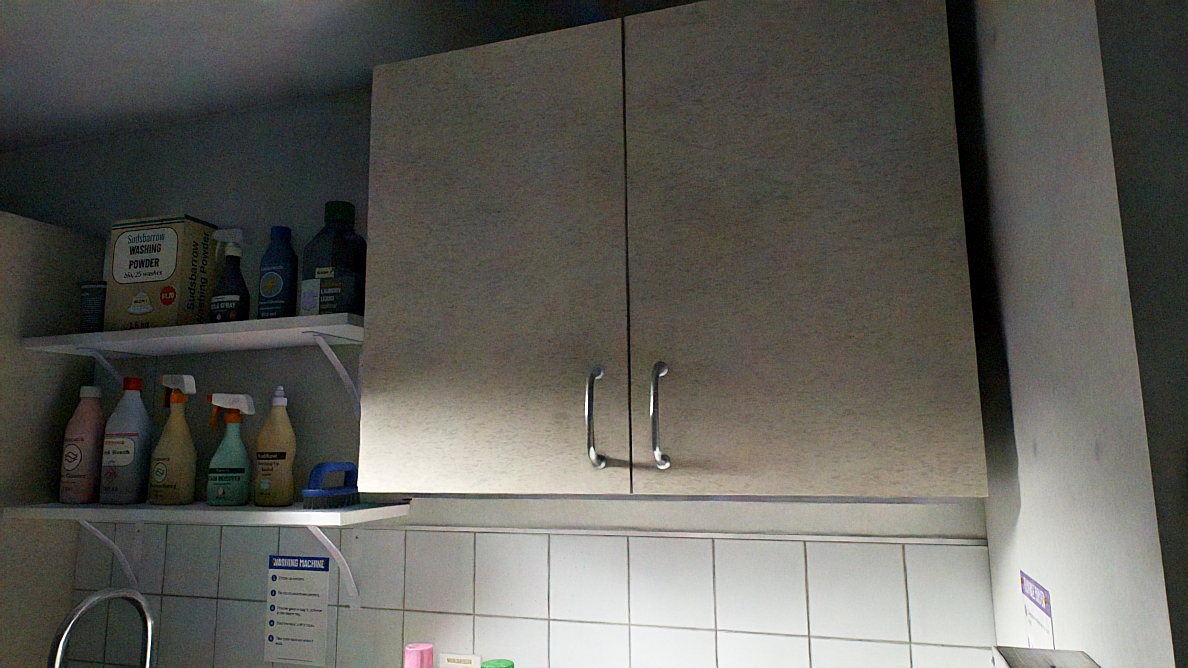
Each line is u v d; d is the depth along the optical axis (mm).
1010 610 1033
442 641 1450
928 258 979
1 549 1617
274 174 1748
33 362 1703
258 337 1504
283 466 1479
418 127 1261
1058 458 735
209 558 1651
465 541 1464
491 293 1174
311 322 1385
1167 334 511
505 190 1191
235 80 1671
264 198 1748
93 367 1836
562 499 1143
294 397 1643
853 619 1228
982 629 1169
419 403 1187
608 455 1078
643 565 1348
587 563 1381
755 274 1047
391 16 1430
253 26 1459
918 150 1001
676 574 1328
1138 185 529
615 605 1354
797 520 1280
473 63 1244
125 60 1581
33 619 1671
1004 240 919
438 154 1241
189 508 1453
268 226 1732
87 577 1752
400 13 1421
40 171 2003
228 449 1524
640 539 1356
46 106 1787
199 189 1815
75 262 1810
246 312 1583
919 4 1027
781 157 1058
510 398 1139
